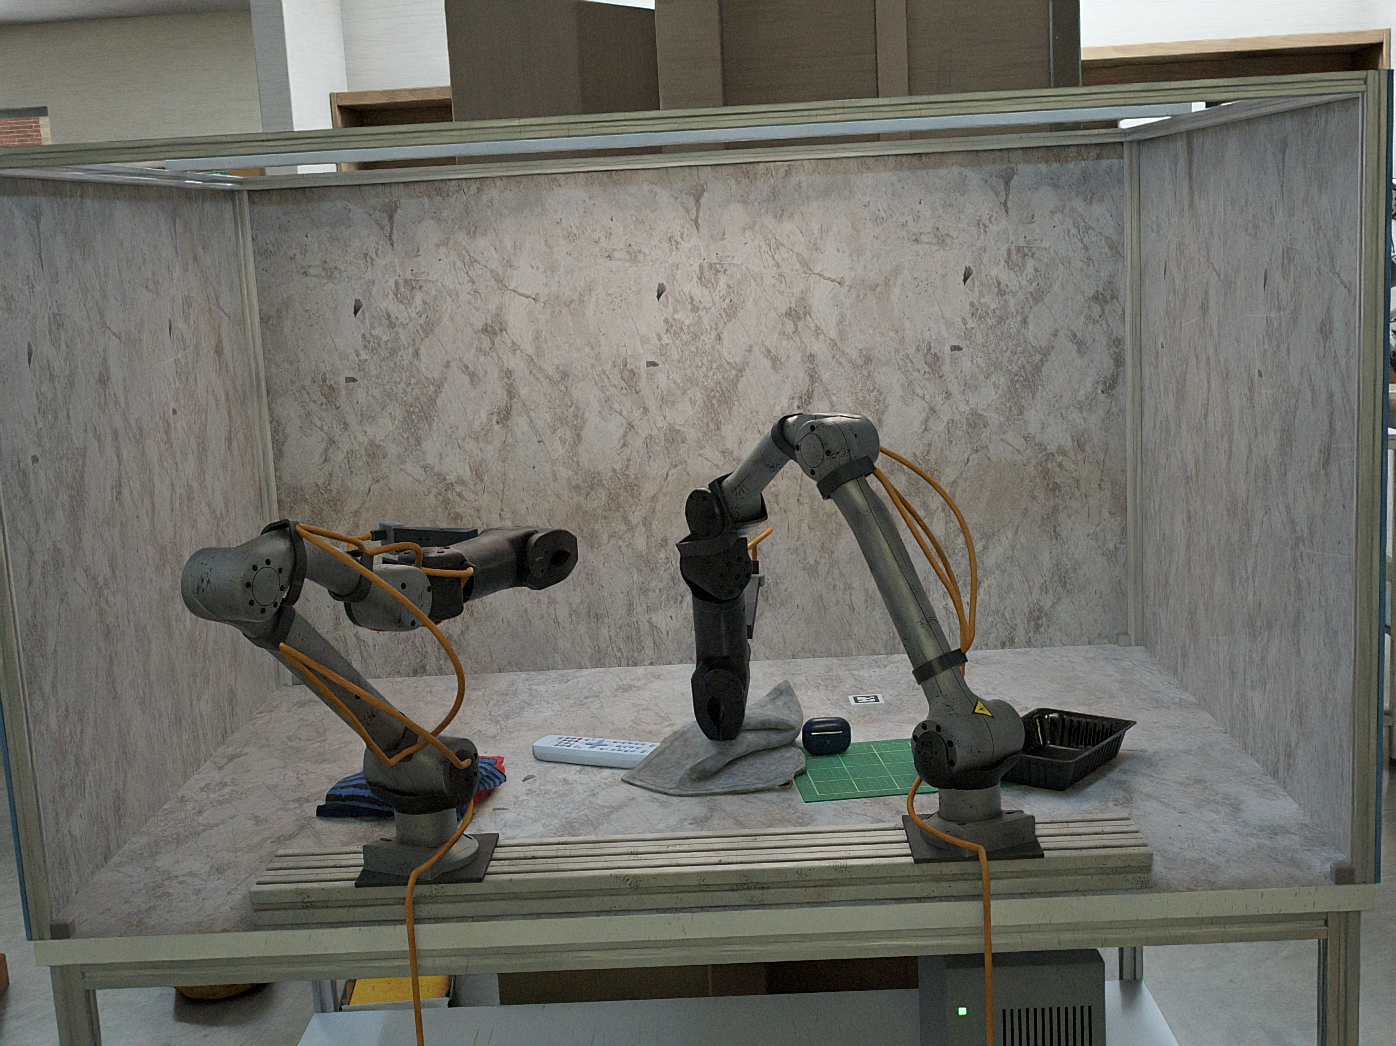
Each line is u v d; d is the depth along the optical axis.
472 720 2.533
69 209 2.002
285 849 1.916
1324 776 1.900
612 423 2.724
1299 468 1.934
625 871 1.796
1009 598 2.761
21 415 1.840
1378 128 1.631
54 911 1.815
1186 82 1.625
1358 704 1.728
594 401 2.719
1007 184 2.646
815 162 2.647
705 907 1.794
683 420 2.721
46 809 1.855
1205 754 2.198
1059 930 1.787
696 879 1.788
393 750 1.762
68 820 1.912
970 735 1.776
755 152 2.627
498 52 3.069
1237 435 2.170
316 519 2.761
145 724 2.168
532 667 2.797
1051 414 2.707
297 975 1.814
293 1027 3.330
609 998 3.361
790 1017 2.756
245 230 2.663
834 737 2.261
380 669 2.803
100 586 2.040
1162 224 2.495
